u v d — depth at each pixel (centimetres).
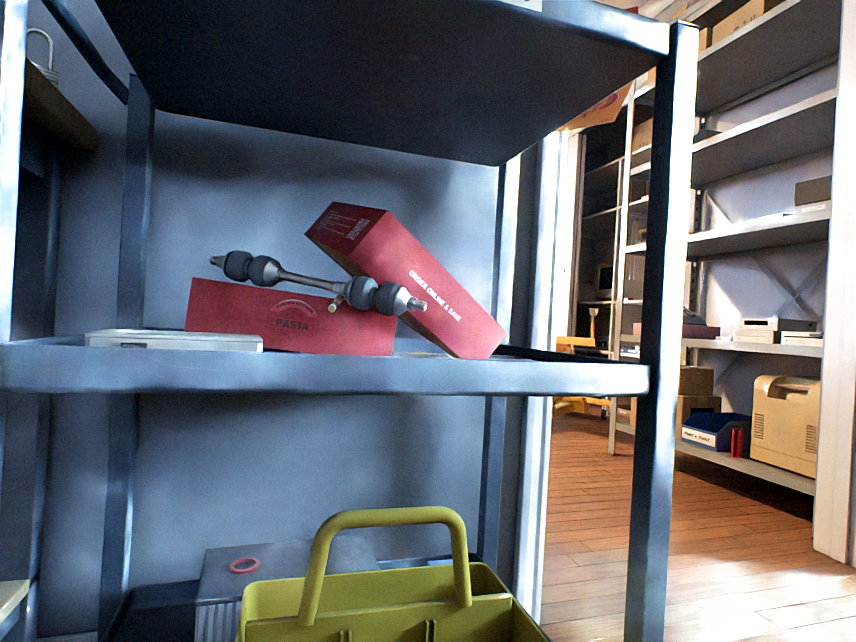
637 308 348.9
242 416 75.0
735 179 218.8
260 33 46.8
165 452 71.8
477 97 57.5
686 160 47.5
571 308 347.9
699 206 237.0
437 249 84.3
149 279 70.7
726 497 170.9
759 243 194.9
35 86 50.5
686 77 47.3
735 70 197.1
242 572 62.0
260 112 65.4
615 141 421.9
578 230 348.6
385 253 49.4
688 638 89.8
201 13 44.2
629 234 347.8
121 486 64.6
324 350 51.2
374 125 67.6
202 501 73.4
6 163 31.5
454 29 44.4
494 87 54.8
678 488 177.9
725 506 161.7
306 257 77.5
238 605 57.4
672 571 115.0
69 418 68.0
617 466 202.4
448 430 85.5
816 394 145.4
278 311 50.6
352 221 54.2
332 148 78.5
